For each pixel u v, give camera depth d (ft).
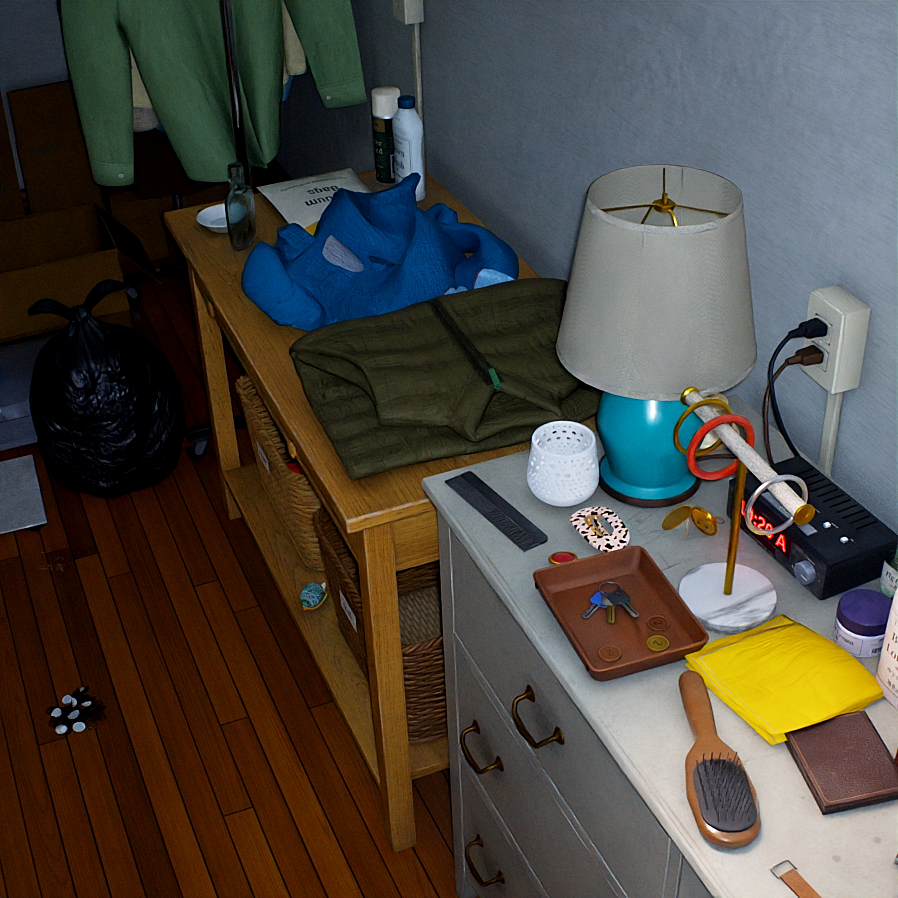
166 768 8.095
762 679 4.630
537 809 5.538
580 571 5.100
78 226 12.761
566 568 5.077
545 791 5.378
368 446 6.268
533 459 5.431
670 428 5.286
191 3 9.301
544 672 5.026
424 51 9.069
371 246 7.765
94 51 9.301
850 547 4.932
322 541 7.829
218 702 8.561
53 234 12.699
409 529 6.356
